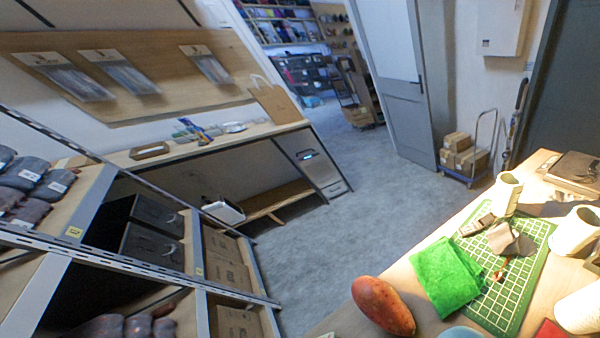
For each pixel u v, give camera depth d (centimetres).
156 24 110.5
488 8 122.4
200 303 82.5
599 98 124.7
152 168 113.4
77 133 110.5
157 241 92.4
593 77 120.5
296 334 116.9
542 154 88.9
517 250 48.0
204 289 89.1
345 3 506.8
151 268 76.0
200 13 118.4
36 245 54.1
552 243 48.8
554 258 48.4
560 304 38.1
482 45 138.4
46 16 91.1
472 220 58.7
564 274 45.2
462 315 39.3
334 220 189.2
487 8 122.8
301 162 173.1
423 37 178.6
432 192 217.6
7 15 85.9
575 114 139.3
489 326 37.4
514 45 125.1
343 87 553.2
